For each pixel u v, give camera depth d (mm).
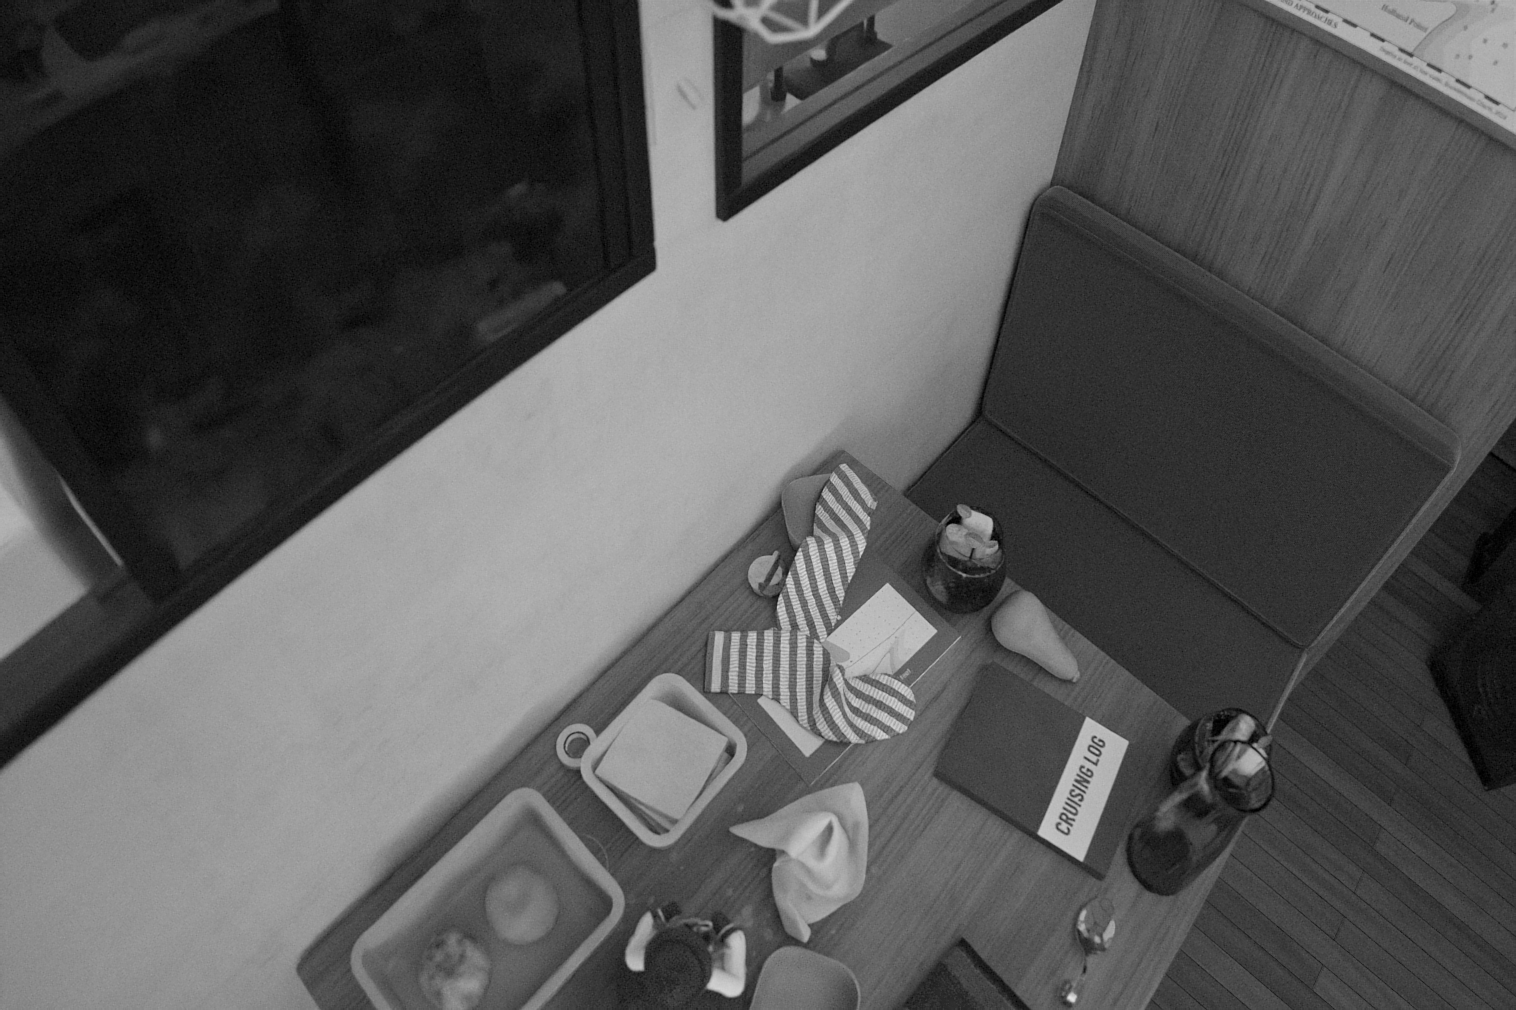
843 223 987
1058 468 1616
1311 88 1047
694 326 872
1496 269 985
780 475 1195
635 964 788
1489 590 1999
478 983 818
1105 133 1296
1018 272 1449
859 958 896
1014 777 991
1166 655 1420
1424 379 1126
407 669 798
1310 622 1371
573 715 1041
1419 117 967
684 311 847
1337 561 1278
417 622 776
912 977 886
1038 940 907
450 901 909
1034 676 1081
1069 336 1439
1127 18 1175
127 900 654
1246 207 1197
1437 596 2044
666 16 640
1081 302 1387
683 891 932
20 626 1140
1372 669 1930
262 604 627
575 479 851
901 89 911
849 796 939
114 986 686
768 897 930
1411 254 1058
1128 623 1453
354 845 868
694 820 975
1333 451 1195
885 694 1054
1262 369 1216
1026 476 1622
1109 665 1090
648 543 1019
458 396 663
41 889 578
